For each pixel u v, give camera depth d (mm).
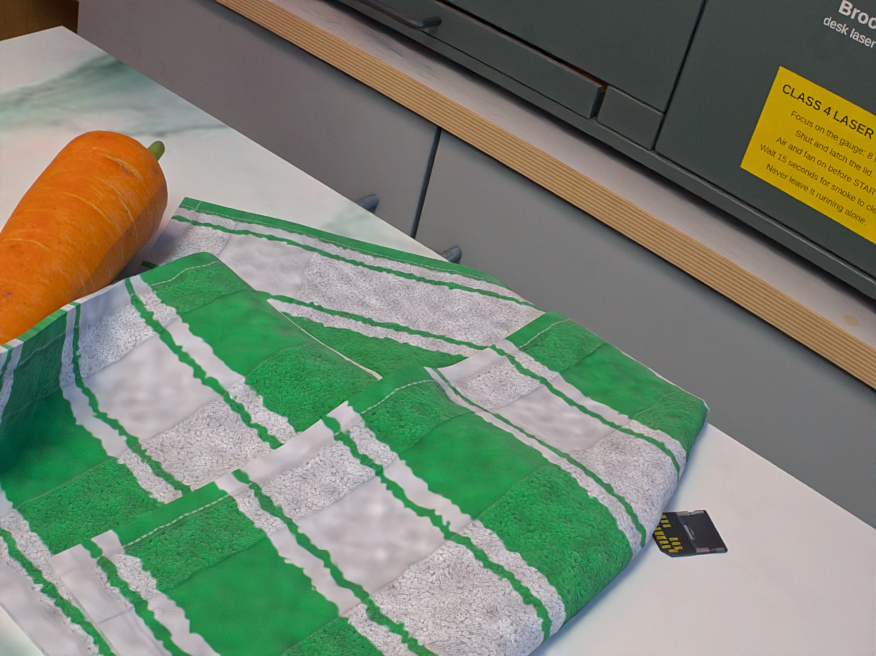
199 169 603
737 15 676
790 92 672
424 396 458
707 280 722
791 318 691
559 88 780
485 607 379
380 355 501
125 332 461
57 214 446
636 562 438
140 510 397
